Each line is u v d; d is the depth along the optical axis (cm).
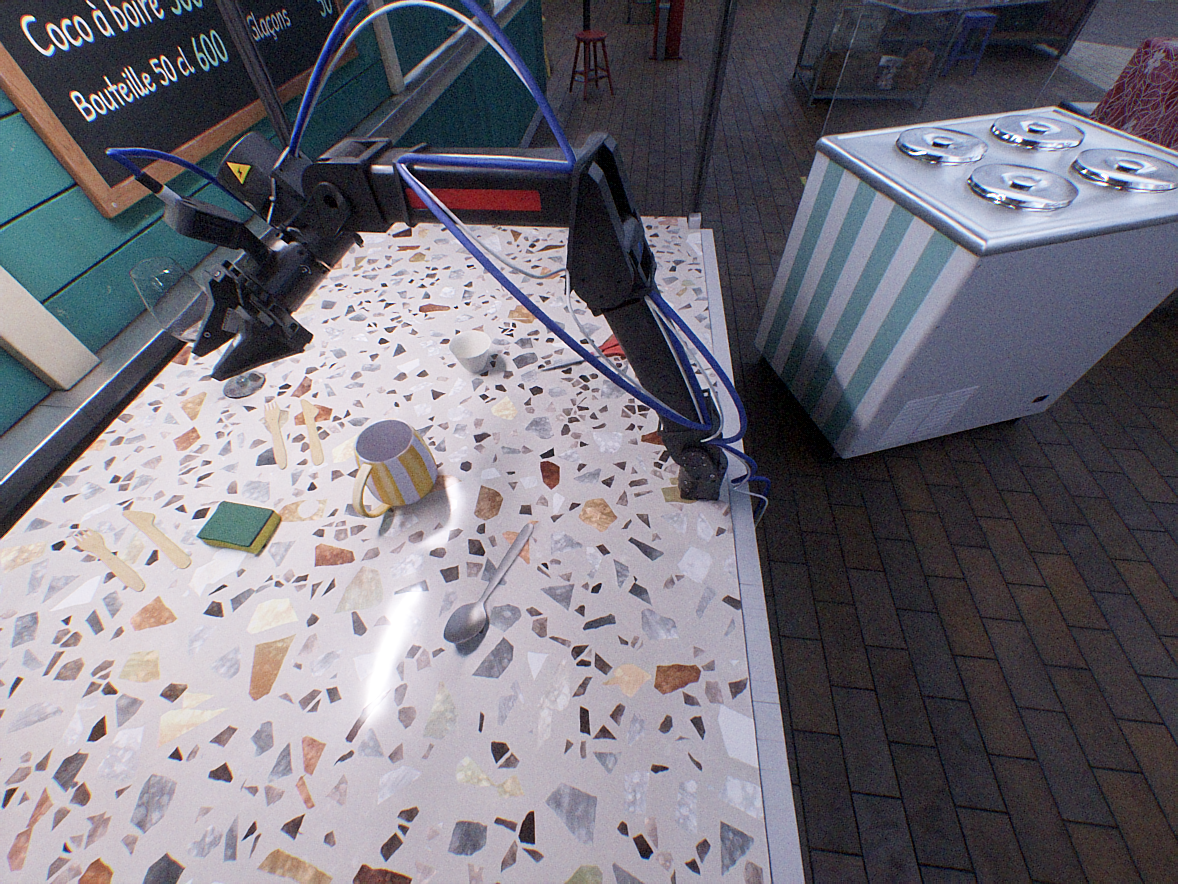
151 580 62.0
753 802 46.2
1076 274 127.5
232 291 49.8
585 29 475.7
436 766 48.6
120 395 87.1
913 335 134.9
